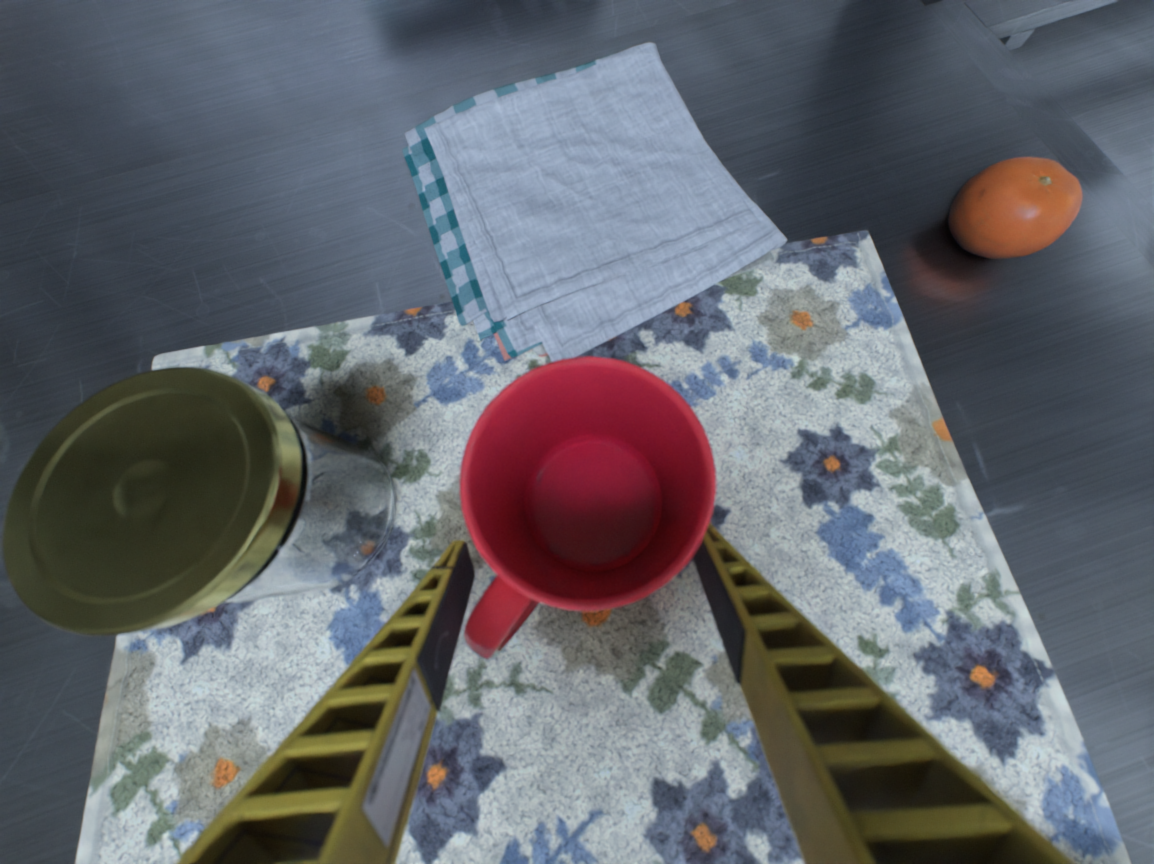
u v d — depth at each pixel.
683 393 0.221
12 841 0.182
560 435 0.199
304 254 0.263
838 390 0.218
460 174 0.254
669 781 0.174
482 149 0.257
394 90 0.293
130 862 0.174
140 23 0.229
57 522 0.123
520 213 0.243
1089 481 0.205
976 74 0.281
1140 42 0.367
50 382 0.244
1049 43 0.371
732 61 0.294
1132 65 0.360
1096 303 0.231
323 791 0.076
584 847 0.169
